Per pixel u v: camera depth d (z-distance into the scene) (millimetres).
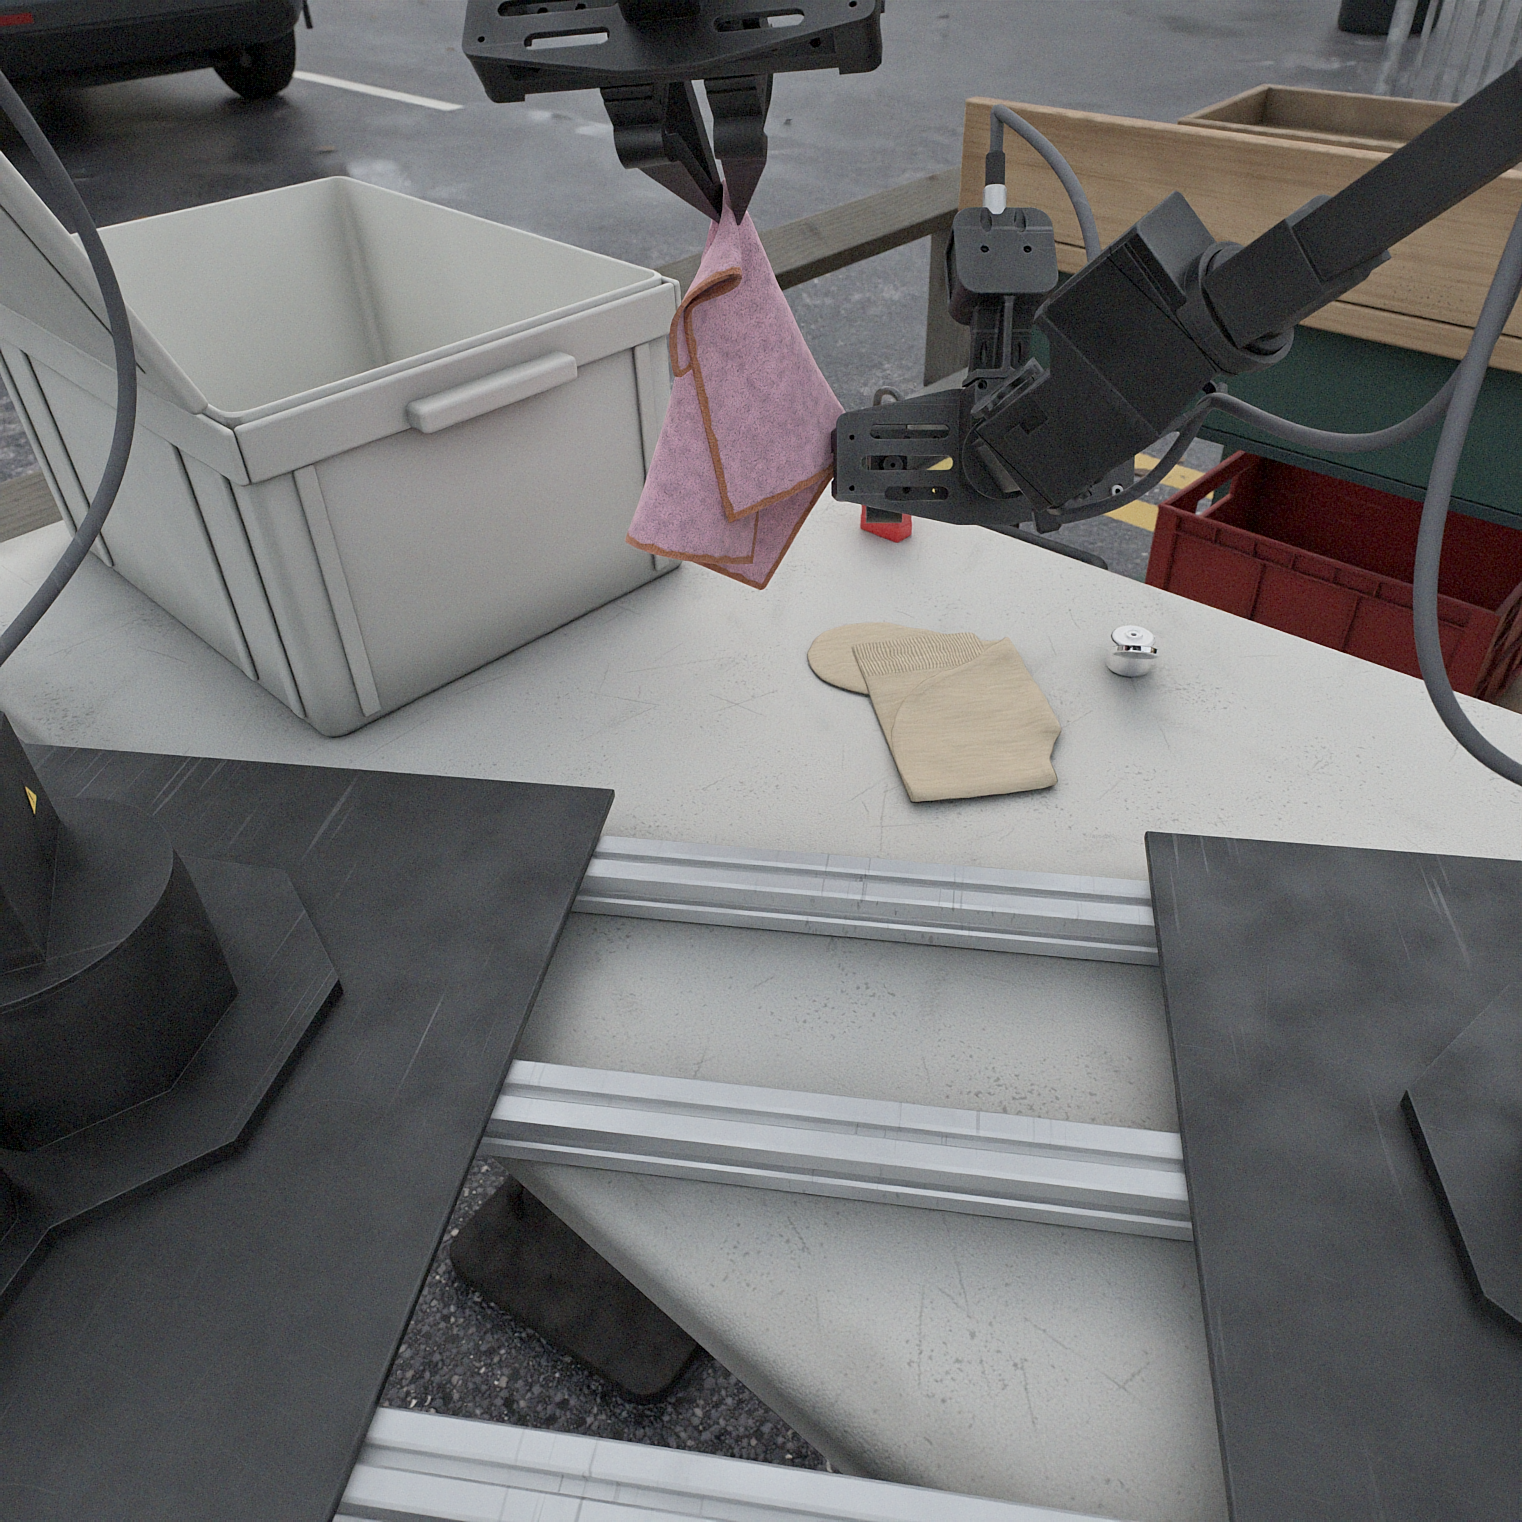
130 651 851
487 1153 528
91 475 854
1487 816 681
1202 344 426
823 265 2498
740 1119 511
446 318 998
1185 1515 416
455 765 743
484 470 755
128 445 452
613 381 798
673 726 767
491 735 765
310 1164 488
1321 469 1147
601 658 829
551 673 816
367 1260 455
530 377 724
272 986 549
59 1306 446
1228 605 1537
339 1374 423
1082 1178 480
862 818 694
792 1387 456
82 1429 412
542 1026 585
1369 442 414
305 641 719
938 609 865
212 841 639
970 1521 388
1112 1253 488
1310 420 1133
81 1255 461
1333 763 721
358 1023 543
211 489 696
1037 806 698
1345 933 568
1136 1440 434
